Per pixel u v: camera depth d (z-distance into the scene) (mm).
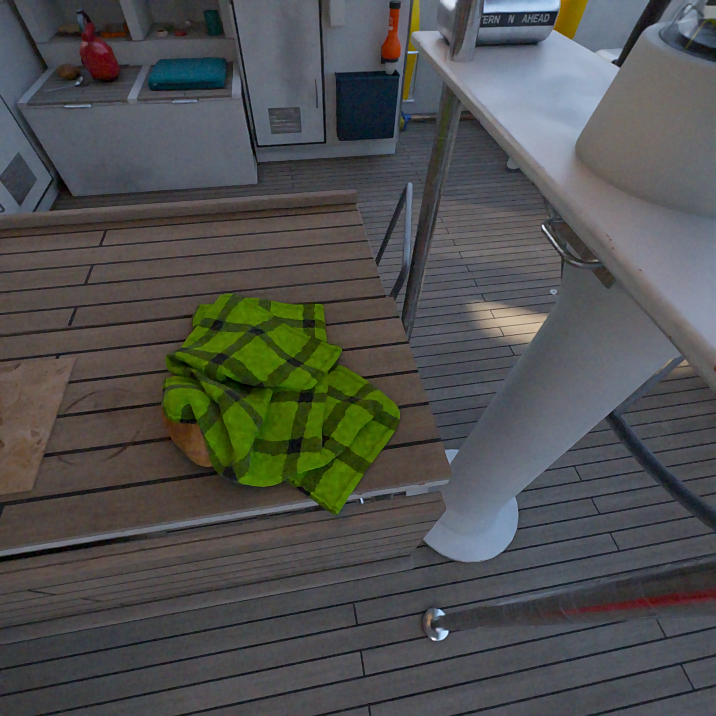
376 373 502
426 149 2507
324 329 542
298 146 2286
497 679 890
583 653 922
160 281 605
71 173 2009
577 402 520
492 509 912
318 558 541
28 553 460
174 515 390
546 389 540
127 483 410
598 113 300
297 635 935
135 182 2098
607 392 490
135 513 391
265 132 2180
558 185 289
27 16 1859
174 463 424
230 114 1911
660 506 1136
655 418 1316
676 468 1208
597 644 933
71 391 478
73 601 504
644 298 225
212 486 409
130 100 1798
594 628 952
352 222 713
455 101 493
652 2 573
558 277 1756
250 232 689
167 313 562
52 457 426
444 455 434
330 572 632
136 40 1993
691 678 896
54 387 478
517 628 950
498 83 418
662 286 221
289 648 919
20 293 584
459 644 929
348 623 951
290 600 979
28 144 1822
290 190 2177
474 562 1038
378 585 1002
